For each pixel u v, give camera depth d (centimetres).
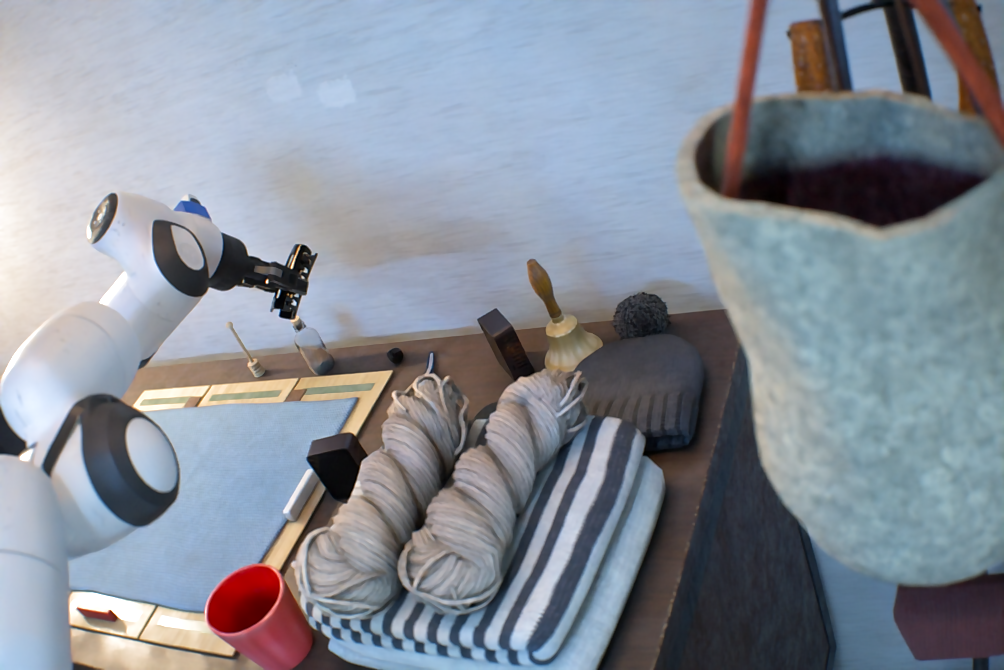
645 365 124.7
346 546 96.5
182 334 185.0
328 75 135.6
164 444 84.0
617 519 100.9
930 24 42.3
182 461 154.0
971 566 57.3
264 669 112.1
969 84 43.5
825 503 59.1
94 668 123.7
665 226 134.8
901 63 81.2
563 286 147.5
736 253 50.6
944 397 50.7
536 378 106.3
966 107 70.4
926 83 81.9
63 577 71.7
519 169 136.3
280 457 144.6
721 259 52.6
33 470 75.0
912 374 50.5
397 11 125.5
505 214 142.2
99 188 165.9
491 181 139.1
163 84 145.7
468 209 143.7
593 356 130.5
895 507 55.1
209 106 145.9
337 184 148.3
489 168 137.8
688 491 110.9
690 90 120.1
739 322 58.5
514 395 106.5
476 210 143.4
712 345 128.9
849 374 51.0
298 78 137.5
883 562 60.3
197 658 118.3
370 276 158.7
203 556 132.9
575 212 138.1
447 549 92.9
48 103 156.2
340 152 144.1
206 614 109.5
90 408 82.1
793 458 59.1
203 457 152.5
